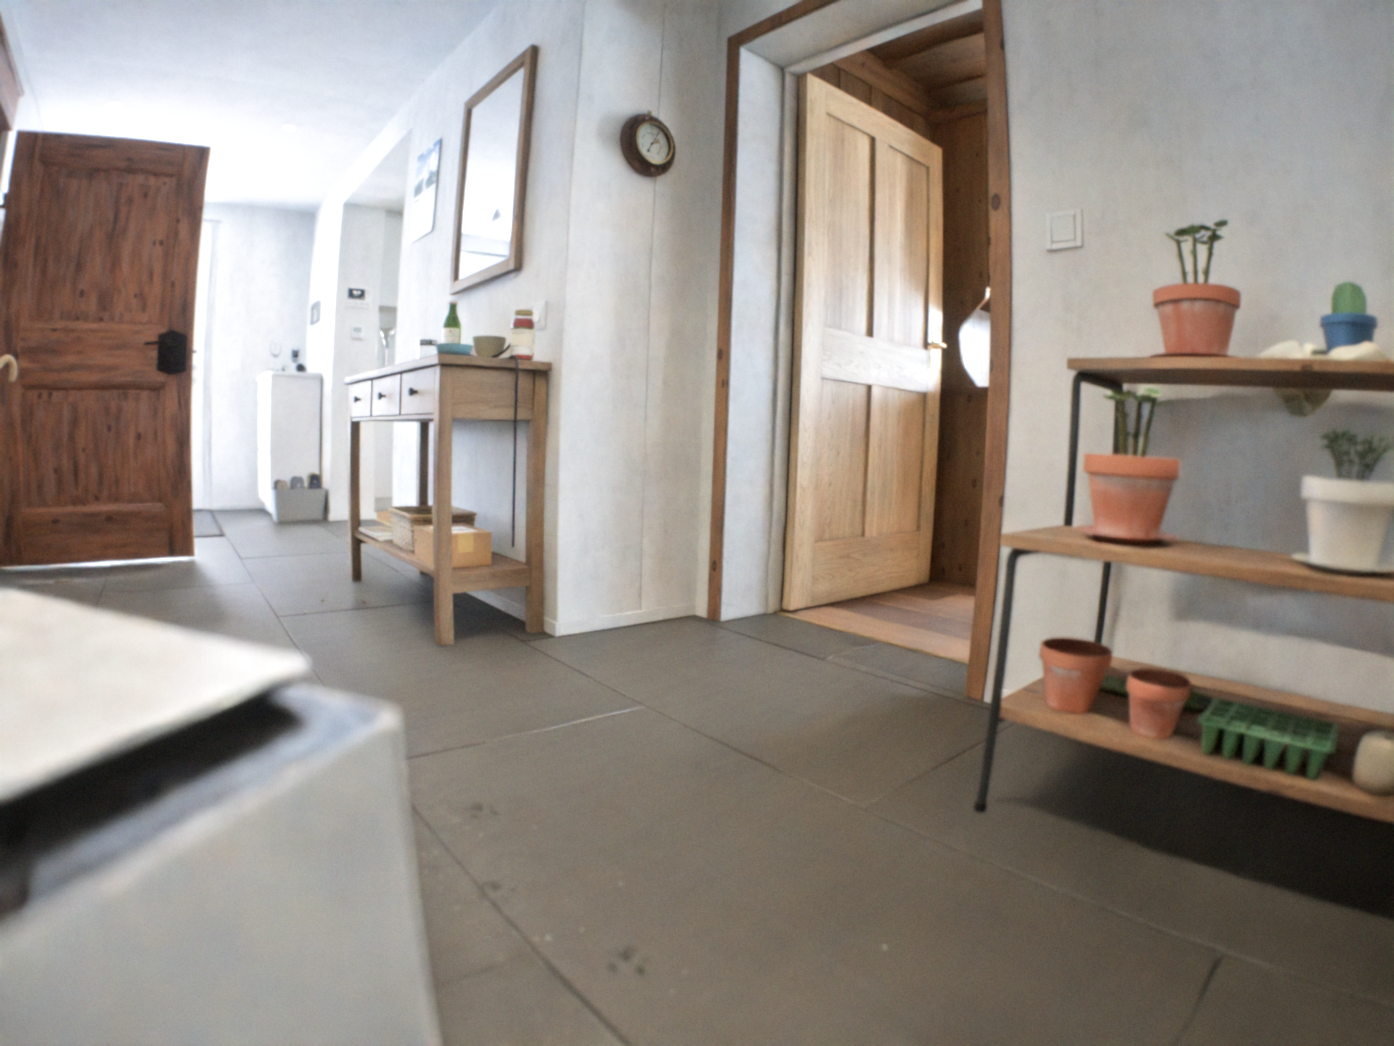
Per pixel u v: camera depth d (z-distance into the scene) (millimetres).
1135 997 655
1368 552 730
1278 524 1161
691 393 2385
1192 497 1292
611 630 2237
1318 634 1102
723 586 2386
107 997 174
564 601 2151
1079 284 1447
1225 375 1065
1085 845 998
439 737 1358
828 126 2460
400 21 2485
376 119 3431
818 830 1082
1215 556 888
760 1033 650
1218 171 1187
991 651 1659
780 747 1404
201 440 4688
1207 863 905
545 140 2126
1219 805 1077
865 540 2787
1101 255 1402
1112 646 1430
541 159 2146
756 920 850
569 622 2156
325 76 2882
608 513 2223
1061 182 1452
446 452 1917
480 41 2550
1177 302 1097
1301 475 1124
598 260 2102
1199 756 881
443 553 1940
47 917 158
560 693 1659
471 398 1954
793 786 1236
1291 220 1092
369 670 1713
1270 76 1071
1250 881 841
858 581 2785
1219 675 1251
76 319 2483
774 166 2348
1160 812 1078
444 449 1913
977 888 908
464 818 1063
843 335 2587
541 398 2089
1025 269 1543
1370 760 710
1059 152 1446
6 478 2344
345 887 309
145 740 266
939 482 3211
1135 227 1337
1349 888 772
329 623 2104
